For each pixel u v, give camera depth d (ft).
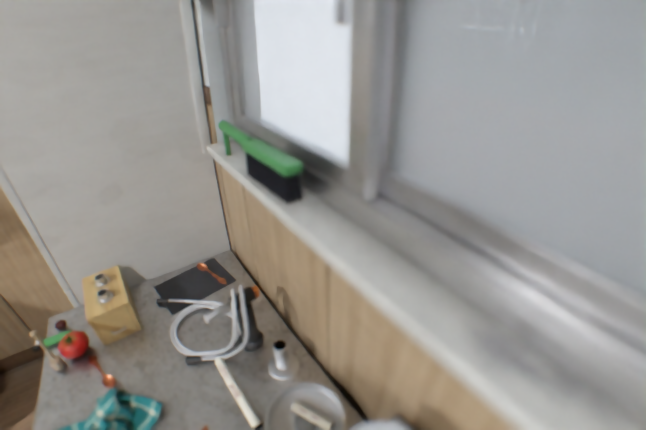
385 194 1.382
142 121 2.130
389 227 1.228
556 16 0.664
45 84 1.688
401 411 1.328
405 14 1.016
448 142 1.061
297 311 2.035
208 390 1.782
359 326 1.404
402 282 1.095
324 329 1.755
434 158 1.134
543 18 0.687
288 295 2.079
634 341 0.718
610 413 0.664
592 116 0.673
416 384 1.166
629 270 0.698
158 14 1.881
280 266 2.025
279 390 1.800
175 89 2.170
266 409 1.694
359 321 1.389
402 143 1.241
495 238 0.990
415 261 1.162
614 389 0.669
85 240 2.217
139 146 2.191
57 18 1.595
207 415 1.647
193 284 2.571
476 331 0.901
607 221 0.711
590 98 0.664
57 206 2.004
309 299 1.794
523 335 0.852
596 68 0.635
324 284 1.567
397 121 1.224
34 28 1.559
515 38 0.758
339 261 1.202
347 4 0.985
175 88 2.167
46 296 4.188
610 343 0.717
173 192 2.500
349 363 1.625
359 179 1.317
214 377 1.860
